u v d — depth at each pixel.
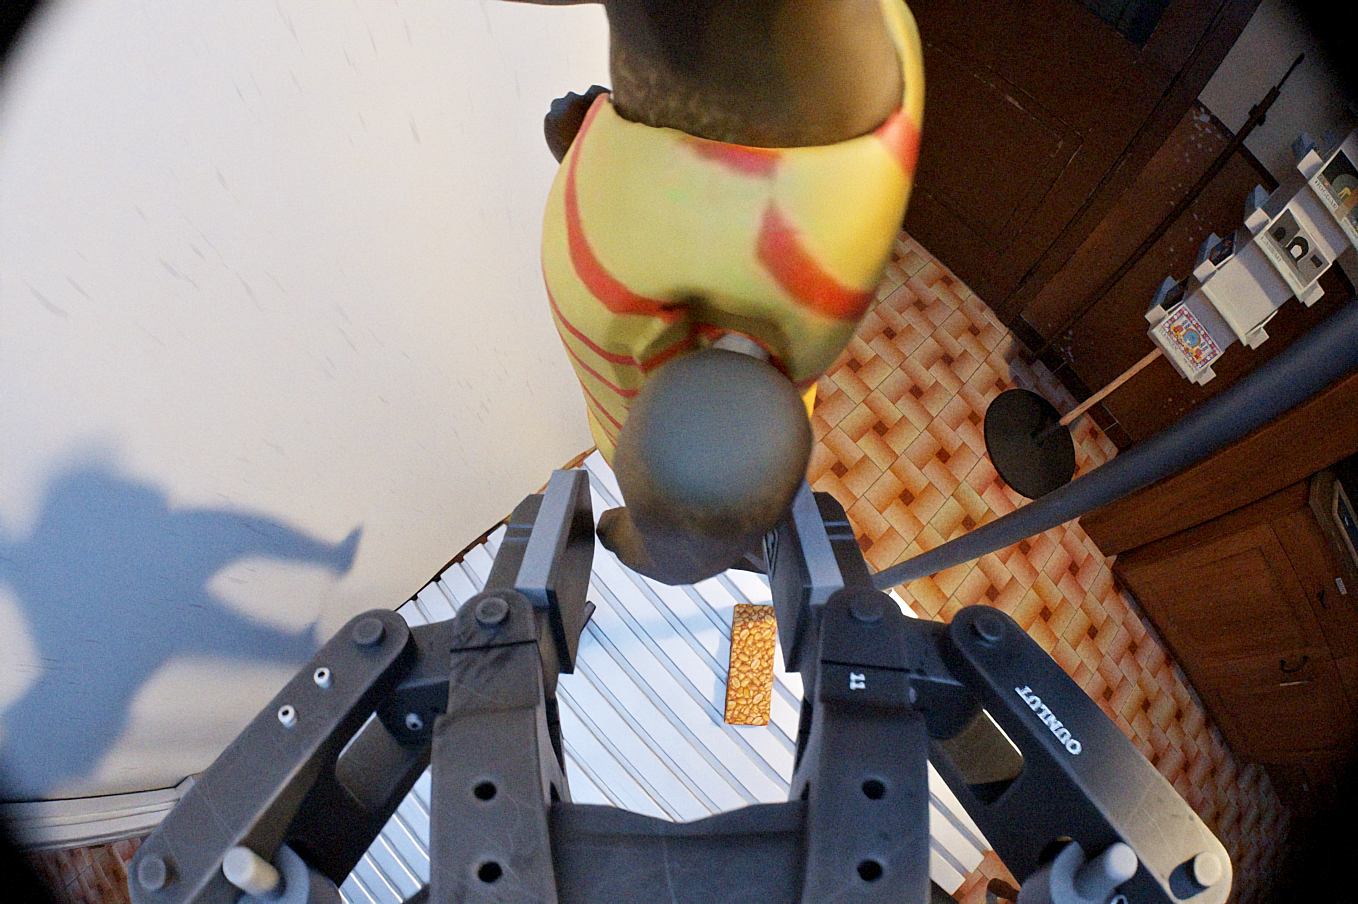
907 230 1.888
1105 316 1.378
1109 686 1.286
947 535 1.470
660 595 0.533
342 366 0.249
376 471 0.336
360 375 0.263
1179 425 0.151
